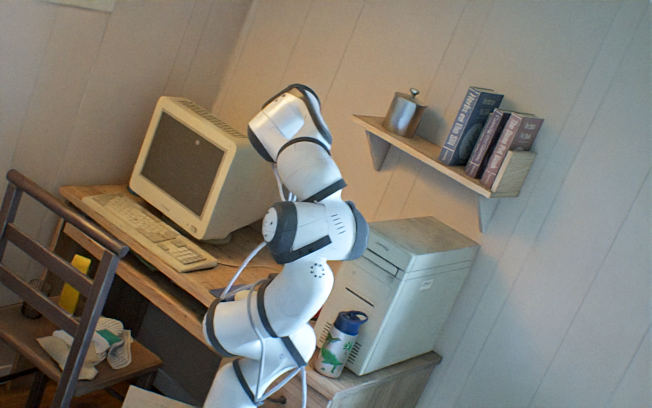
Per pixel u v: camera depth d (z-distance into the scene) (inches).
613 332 103.96
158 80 124.15
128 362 109.07
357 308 100.79
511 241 110.45
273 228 74.79
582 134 105.39
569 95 106.11
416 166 117.20
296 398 99.65
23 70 107.06
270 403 101.59
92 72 114.97
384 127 113.28
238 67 132.45
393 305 99.02
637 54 101.72
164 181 117.16
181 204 115.55
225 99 133.89
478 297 112.97
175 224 119.80
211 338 82.27
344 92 122.79
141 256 118.47
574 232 106.19
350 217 77.07
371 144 115.51
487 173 104.74
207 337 82.78
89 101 116.83
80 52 112.08
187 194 114.90
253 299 81.61
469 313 113.68
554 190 107.38
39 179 116.67
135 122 124.63
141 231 112.96
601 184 104.33
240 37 131.94
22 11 103.19
